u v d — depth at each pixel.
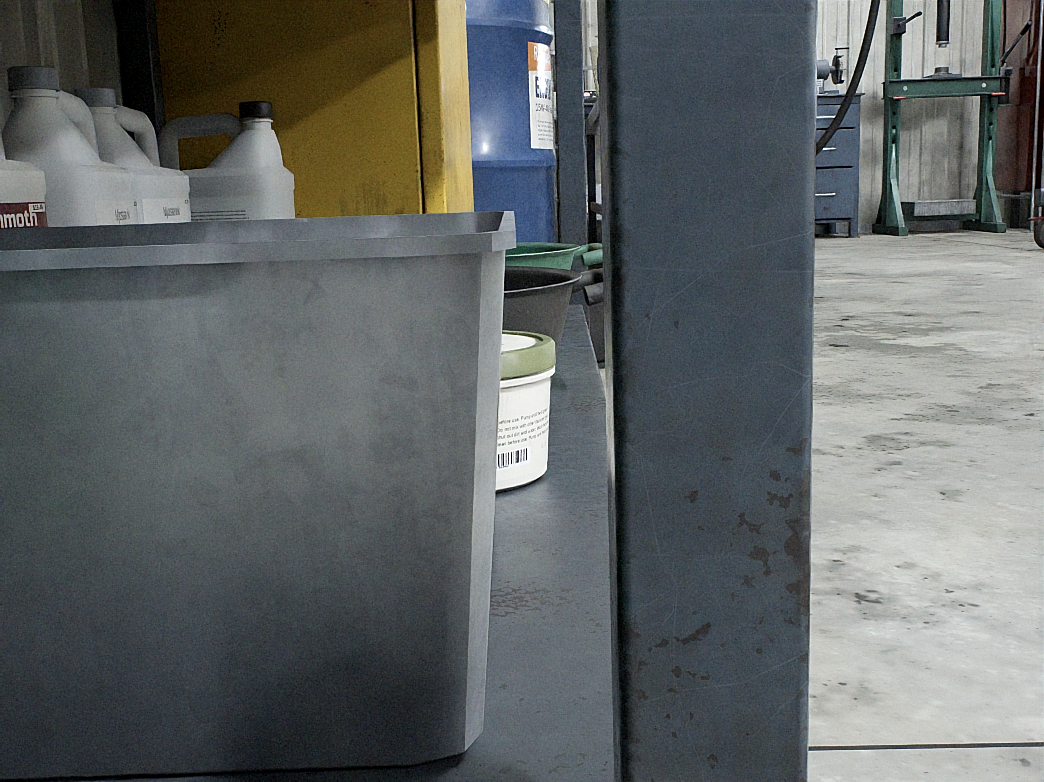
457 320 0.298
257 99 1.666
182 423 0.302
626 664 0.230
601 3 0.222
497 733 0.352
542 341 0.648
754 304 0.215
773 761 0.232
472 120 2.334
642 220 0.212
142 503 0.308
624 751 0.234
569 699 0.374
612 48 0.208
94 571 0.313
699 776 0.233
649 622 0.227
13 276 0.292
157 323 0.295
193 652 0.320
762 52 0.206
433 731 0.329
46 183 1.038
